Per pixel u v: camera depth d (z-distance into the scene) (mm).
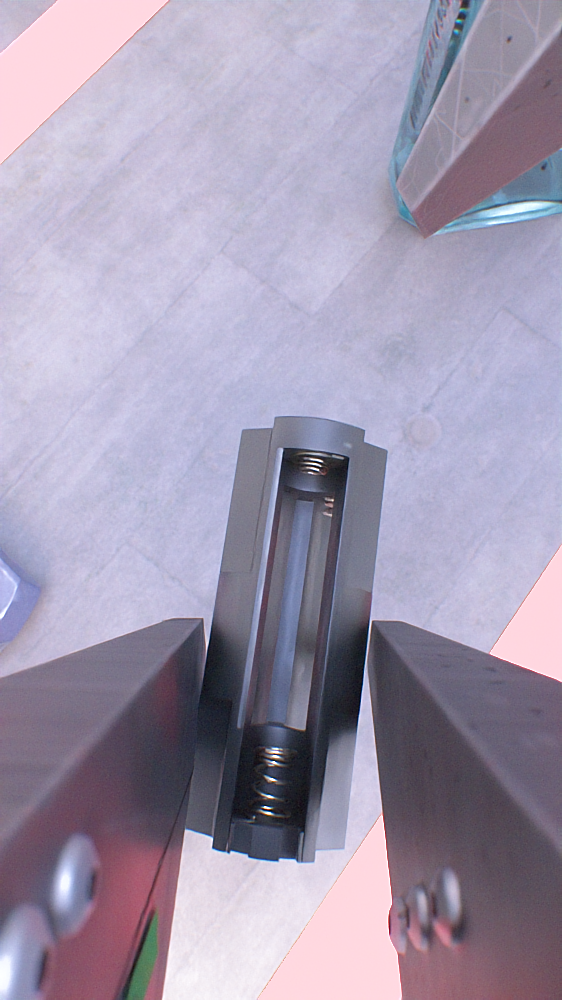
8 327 251
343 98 278
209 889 212
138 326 253
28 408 245
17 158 267
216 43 282
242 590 110
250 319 255
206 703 114
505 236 267
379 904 213
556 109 92
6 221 261
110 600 231
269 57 281
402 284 261
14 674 75
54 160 267
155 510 238
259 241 263
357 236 264
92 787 52
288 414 247
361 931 211
